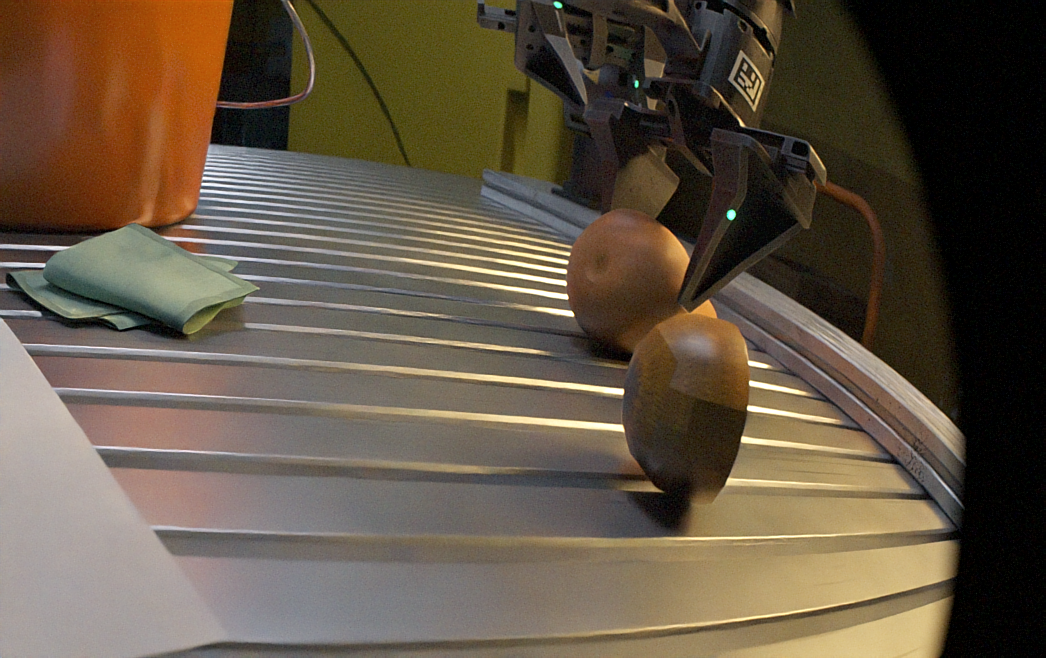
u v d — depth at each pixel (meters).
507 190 0.728
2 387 0.240
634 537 0.173
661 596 0.150
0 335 0.278
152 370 0.263
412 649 0.143
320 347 0.290
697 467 0.169
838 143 1.204
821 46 1.140
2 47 0.387
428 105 1.169
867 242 1.164
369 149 1.316
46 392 0.238
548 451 0.218
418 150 1.214
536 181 0.736
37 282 0.332
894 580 0.139
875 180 1.064
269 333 0.301
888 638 0.117
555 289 0.411
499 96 1.040
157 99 0.412
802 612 0.137
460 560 0.177
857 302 1.162
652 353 0.182
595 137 0.327
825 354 0.287
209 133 0.469
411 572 0.164
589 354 0.306
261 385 0.254
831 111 1.196
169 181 0.447
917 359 0.988
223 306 0.324
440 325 0.325
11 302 0.325
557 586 0.157
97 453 0.213
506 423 0.240
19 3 0.372
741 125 0.234
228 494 0.193
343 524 0.181
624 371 0.290
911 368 1.020
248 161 0.818
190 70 0.416
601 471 0.206
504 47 1.000
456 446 0.219
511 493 0.194
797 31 1.238
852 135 1.123
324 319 0.321
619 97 0.520
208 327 0.312
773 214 0.235
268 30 7.872
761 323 0.357
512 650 0.142
